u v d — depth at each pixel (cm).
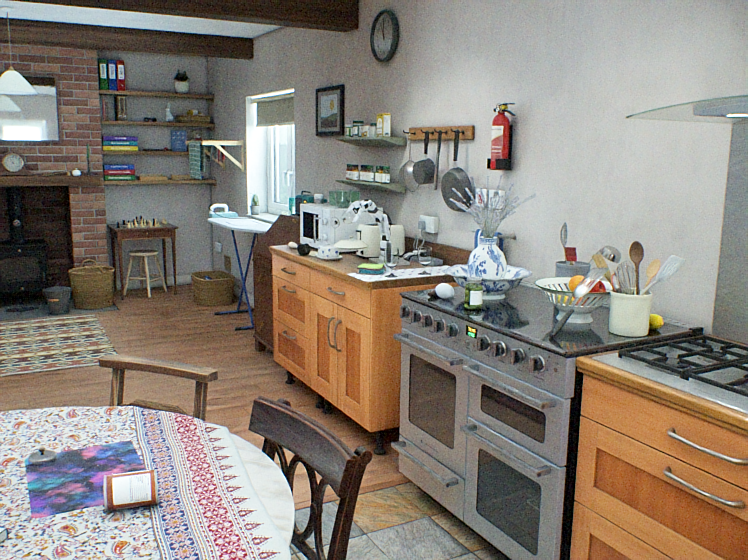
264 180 683.5
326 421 401.6
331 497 313.9
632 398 200.2
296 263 417.5
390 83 425.4
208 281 684.3
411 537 282.4
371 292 336.4
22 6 494.2
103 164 717.2
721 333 241.2
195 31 597.4
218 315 651.0
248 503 156.3
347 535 164.0
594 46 281.9
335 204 437.7
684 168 249.6
